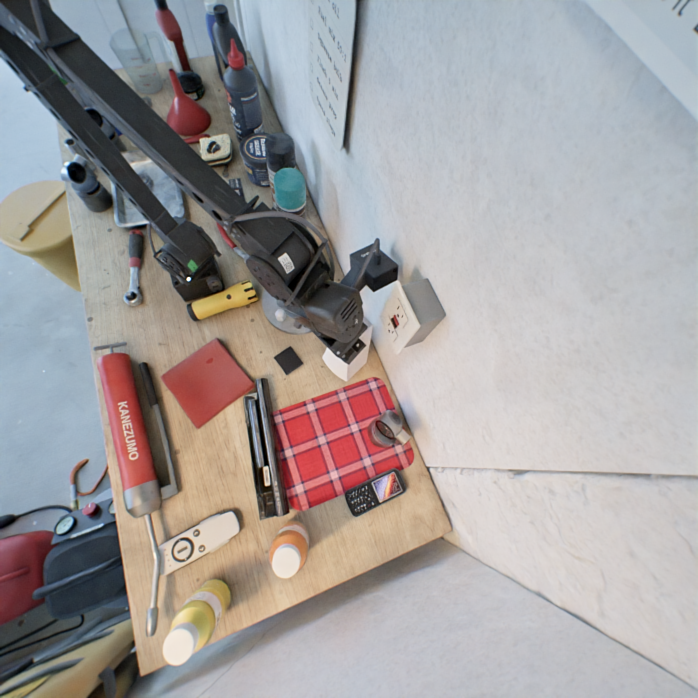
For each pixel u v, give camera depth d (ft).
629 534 0.919
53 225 4.418
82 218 2.762
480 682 1.128
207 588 1.850
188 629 1.499
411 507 2.238
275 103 3.254
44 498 4.506
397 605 1.829
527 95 0.786
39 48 1.116
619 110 0.624
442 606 1.655
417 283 1.478
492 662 1.192
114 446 2.078
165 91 3.310
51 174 6.226
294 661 1.678
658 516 0.825
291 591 2.028
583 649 1.101
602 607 1.112
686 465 0.708
